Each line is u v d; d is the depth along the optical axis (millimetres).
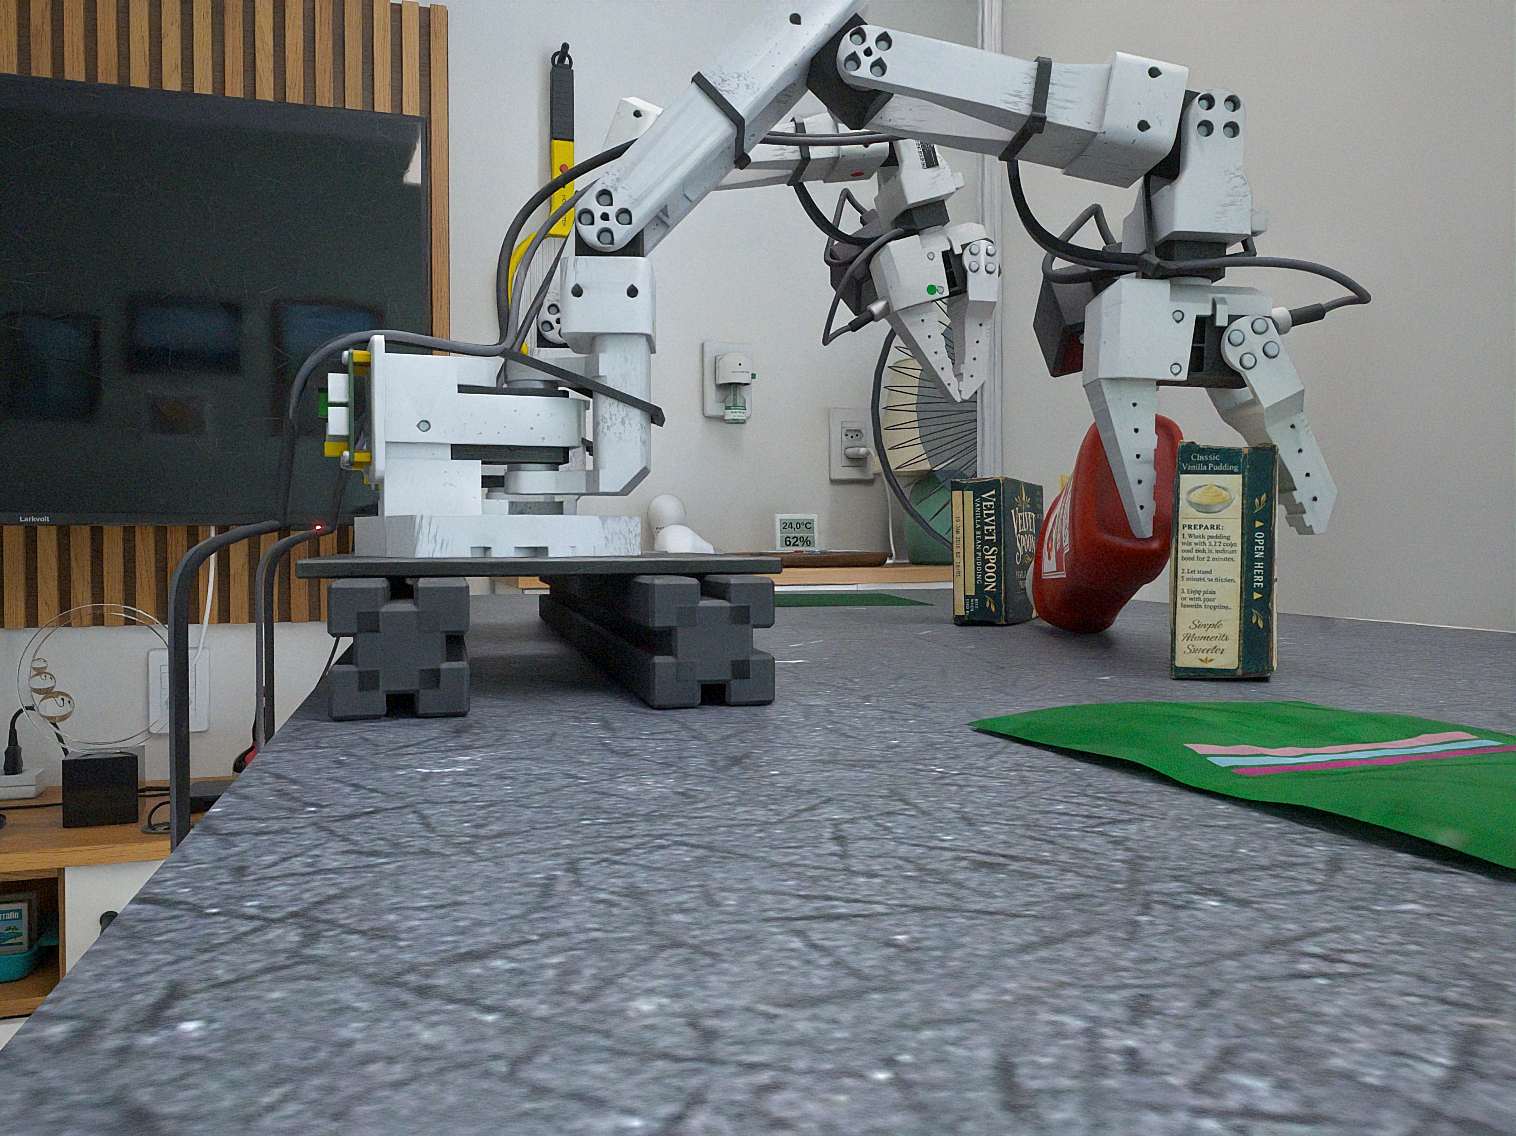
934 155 687
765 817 227
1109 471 569
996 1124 108
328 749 301
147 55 1674
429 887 182
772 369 1996
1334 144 794
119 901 1358
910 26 2064
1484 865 192
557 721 347
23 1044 125
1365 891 178
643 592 381
